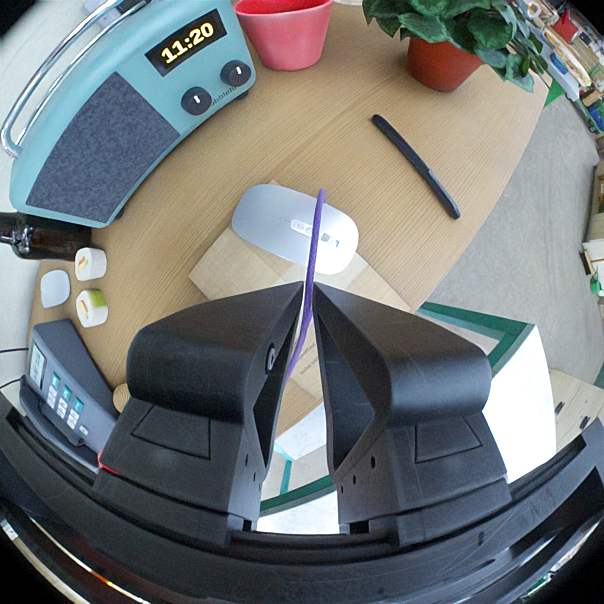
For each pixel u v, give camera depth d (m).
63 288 0.217
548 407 0.181
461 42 0.073
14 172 0.059
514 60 0.058
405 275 0.197
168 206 0.209
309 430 0.886
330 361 0.070
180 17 0.060
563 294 0.973
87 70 0.052
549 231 0.962
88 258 0.192
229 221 0.205
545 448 0.183
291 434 0.893
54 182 0.095
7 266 0.156
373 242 0.197
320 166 0.196
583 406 0.499
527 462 0.187
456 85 0.157
